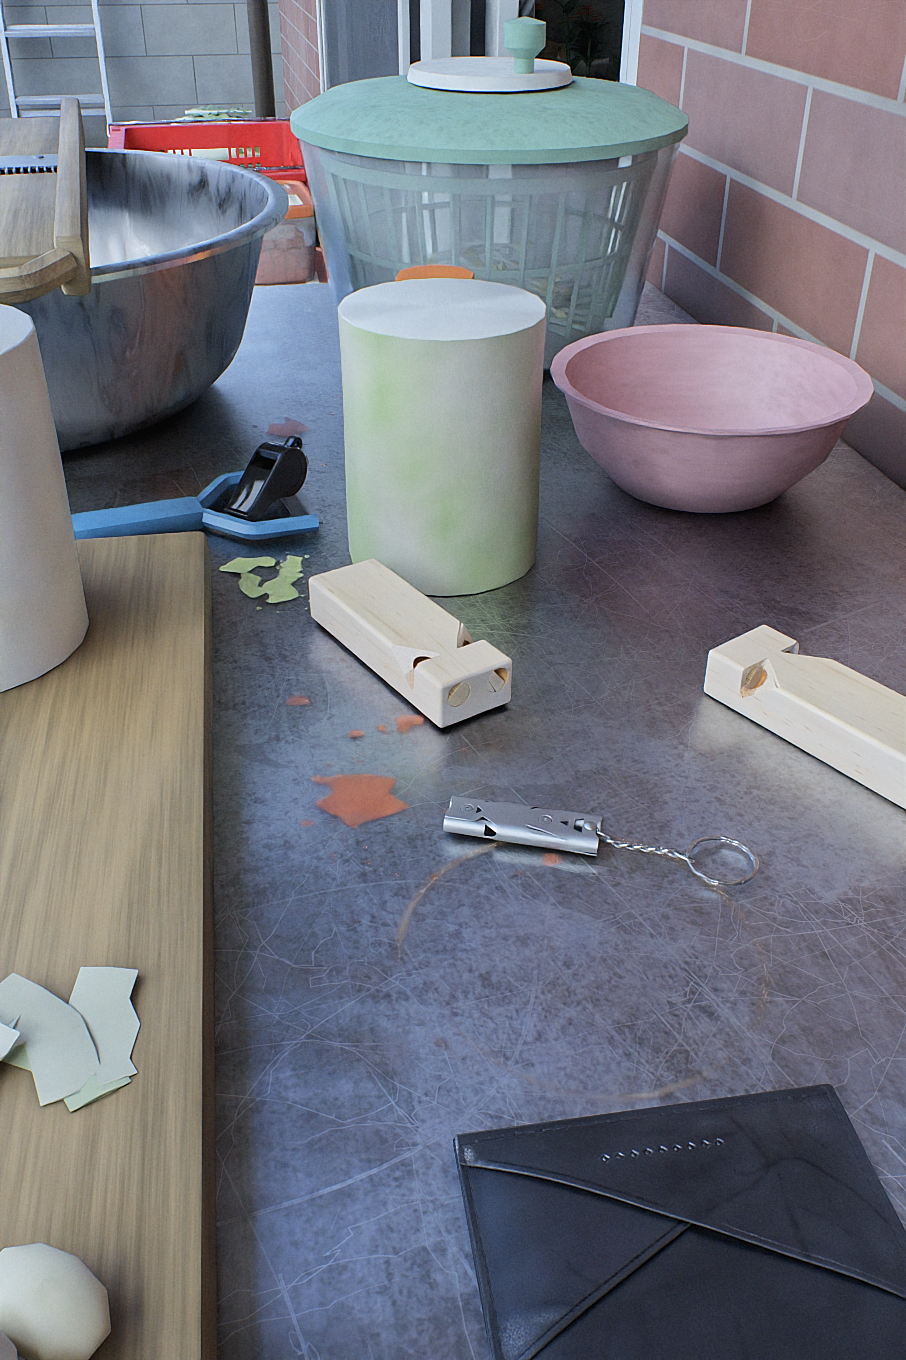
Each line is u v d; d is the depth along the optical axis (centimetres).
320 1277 26.5
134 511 56.0
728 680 44.2
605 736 43.3
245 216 73.4
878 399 66.4
